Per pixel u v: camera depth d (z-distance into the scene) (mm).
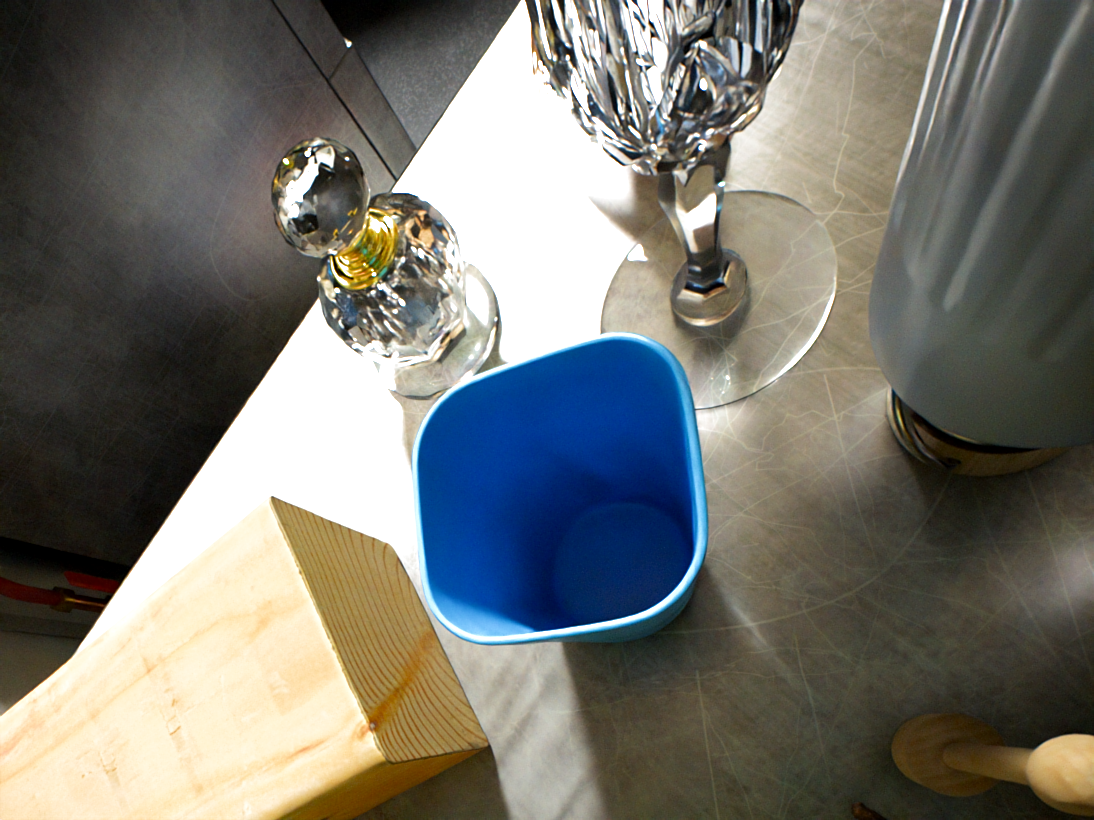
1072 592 190
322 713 201
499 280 276
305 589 205
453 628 171
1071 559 191
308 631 204
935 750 182
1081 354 115
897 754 200
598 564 249
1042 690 192
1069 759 109
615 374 169
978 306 118
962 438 185
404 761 200
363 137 658
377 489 298
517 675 265
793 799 219
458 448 190
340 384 310
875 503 213
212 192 608
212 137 576
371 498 300
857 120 220
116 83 510
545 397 179
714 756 231
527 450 205
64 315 604
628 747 244
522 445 202
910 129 213
